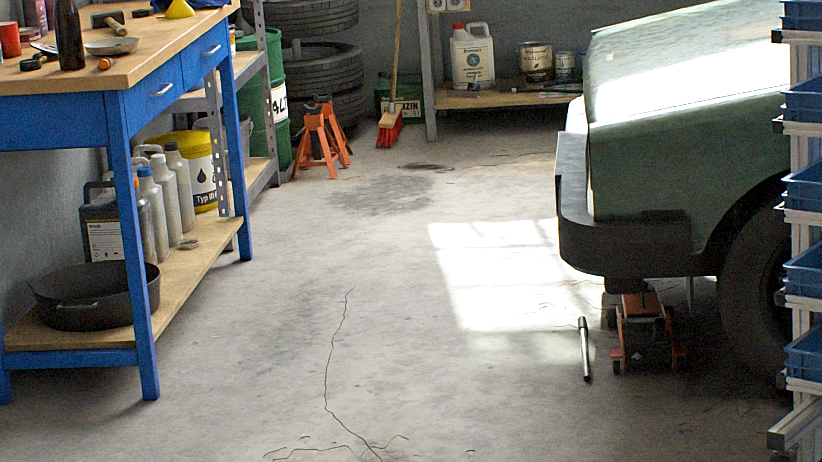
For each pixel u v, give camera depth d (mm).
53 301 4490
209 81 5555
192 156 5713
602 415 4076
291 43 7638
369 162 6830
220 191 5663
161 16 5035
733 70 4076
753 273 3932
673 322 4661
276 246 5737
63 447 4142
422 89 7435
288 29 6964
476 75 7221
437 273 5296
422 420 4133
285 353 4683
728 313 3972
